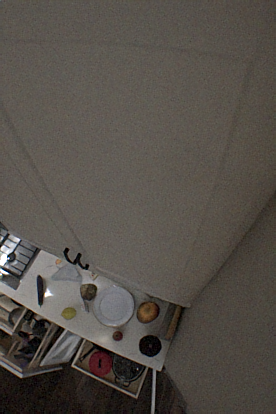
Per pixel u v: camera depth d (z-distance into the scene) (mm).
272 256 241
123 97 262
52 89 290
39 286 1455
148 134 295
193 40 175
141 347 1198
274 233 258
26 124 374
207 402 267
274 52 158
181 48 185
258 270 273
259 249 298
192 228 437
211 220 376
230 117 230
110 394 1785
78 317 1375
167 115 260
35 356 1373
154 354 1172
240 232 408
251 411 164
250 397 172
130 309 1379
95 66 240
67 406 1743
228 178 288
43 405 1752
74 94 284
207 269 546
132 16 177
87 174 427
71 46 229
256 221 360
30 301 1436
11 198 731
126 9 173
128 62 223
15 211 837
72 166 425
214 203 339
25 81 294
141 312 1286
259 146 232
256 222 358
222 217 358
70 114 317
